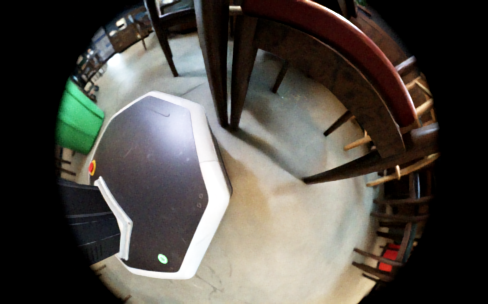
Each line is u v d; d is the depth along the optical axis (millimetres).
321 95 675
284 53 109
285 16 57
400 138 51
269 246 332
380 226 386
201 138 165
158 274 72
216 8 59
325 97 679
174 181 137
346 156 524
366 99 75
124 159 127
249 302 200
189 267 96
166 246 101
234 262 293
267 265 299
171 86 509
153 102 173
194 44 766
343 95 100
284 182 423
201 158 155
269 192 403
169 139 155
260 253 318
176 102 180
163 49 309
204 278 241
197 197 137
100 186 83
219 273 263
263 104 532
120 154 128
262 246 330
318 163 473
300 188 423
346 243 344
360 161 164
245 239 334
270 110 525
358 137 621
